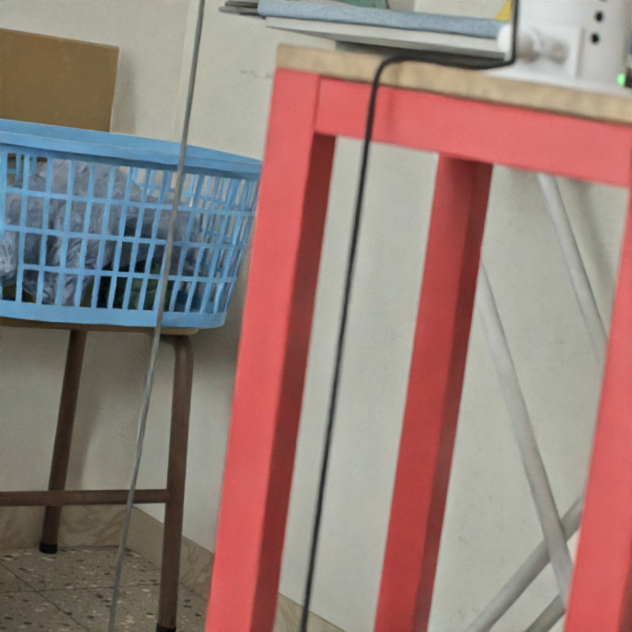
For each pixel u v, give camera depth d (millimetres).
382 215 2403
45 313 2222
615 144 1037
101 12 2754
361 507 2416
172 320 2347
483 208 1436
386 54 1994
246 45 2708
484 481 2205
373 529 2392
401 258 2364
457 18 1690
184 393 2466
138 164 2241
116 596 2128
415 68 1106
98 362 2868
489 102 1158
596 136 1044
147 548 2879
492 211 2212
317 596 2494
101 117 2708
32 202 2251
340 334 1111
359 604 2411
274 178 1165
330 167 1180
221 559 1198
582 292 1864
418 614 1460
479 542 2208
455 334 1427
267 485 1177
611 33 1185
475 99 1131
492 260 2209
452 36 1706
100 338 2862
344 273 2471
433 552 1466
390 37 1790
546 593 2101
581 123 1049
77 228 2265
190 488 2794
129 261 2409
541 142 1063
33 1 2673
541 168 1064
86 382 2859
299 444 2546
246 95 2702
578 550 1056
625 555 1040
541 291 2131
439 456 1441
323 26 1890
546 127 1061
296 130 1155
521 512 2145
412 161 2352
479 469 2214
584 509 1054
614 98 1035
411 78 1108
